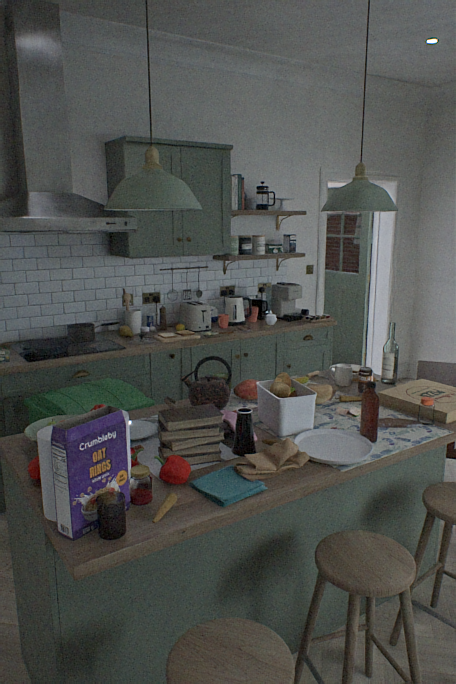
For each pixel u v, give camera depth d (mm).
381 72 4538
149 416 2176
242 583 1906
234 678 1248
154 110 3762
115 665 1668
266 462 1689
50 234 3520
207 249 3815
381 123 4983
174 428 1693
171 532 1370
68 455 1281
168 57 3718
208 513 1455
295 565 2044
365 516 2228
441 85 4969
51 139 3186
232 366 3801
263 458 1710
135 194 1531
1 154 3281
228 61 3956
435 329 5529
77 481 1313
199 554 1773
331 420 2123
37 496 1549
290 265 4696
